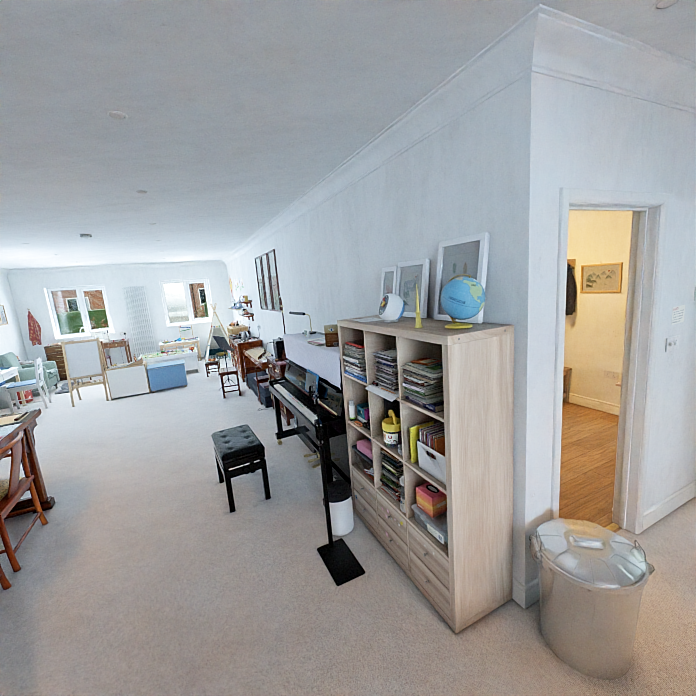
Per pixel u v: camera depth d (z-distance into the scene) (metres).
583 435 3.585
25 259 6.423
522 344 1.604
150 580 2.193
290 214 4.101
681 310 2.140
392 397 1.895
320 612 1.886
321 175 2.892
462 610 1.707
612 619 1.406
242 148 2.212
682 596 1.811
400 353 1.805
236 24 1.180
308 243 3.844
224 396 5.817
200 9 1.105
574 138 1.536
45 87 1.435
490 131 1.587
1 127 1.720
